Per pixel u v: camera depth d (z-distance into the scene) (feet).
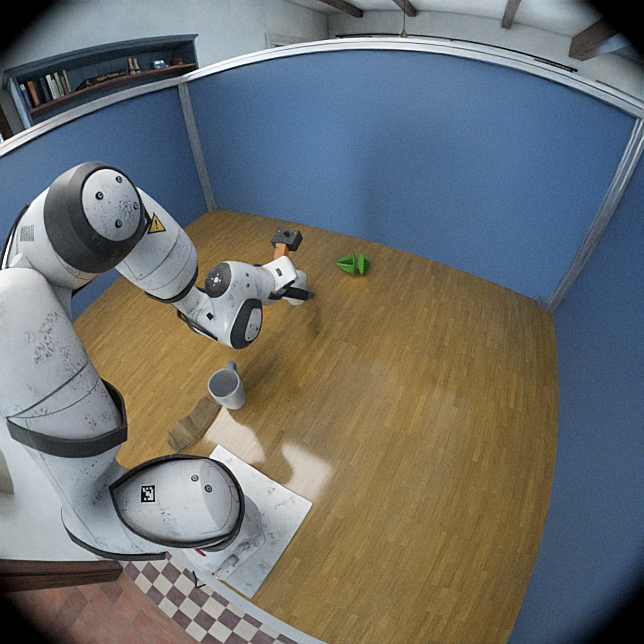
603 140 1.274
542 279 2.717
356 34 7.338
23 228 0.440
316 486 1.809
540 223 2.303
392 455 1.934
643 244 1.122
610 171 1.409
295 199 3.926
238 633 2.346
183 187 4.127
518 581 1.079
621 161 1.248
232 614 2.581
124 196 0.569
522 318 2.765
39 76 1.854
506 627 0.852
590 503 0.989
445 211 2.918
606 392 1.325
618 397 1.163
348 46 1.842
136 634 1.988
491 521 1.463
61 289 0.589
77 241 0.476
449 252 3.283
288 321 2.884
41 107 2.069
